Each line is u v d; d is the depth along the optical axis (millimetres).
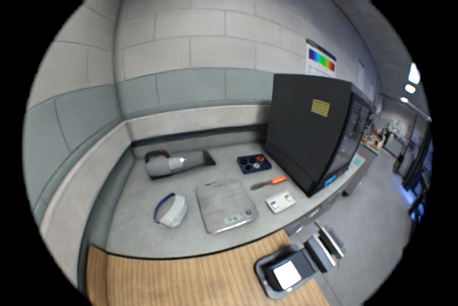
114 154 403
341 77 872
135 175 563
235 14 428
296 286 150
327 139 341
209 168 647
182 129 676
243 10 416
